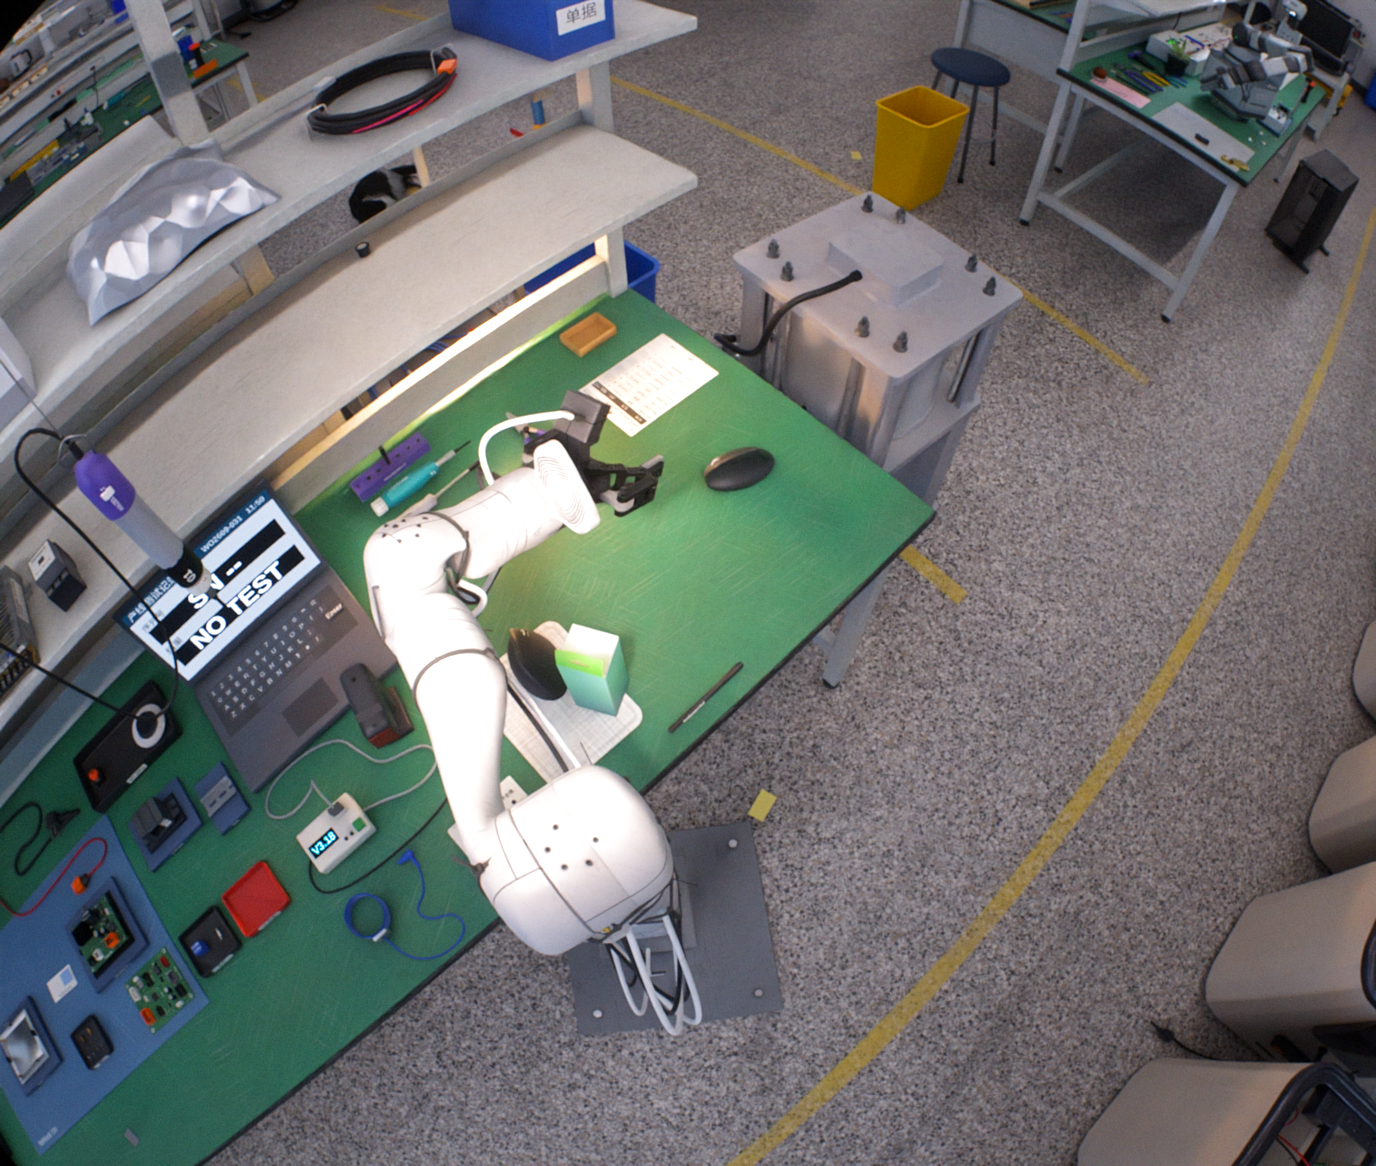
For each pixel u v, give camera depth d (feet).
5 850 3.256
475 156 10.176
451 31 2.738
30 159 7.506
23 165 7.458
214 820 3.433
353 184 10.032
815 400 5.579
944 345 4.654
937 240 5.137
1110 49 7.495
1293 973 4.116
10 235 2.358
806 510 4.292
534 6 2.297
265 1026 3.021
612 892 1.401
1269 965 4.481
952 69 8.453
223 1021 3.005
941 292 4.878
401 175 9.632
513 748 3.706
